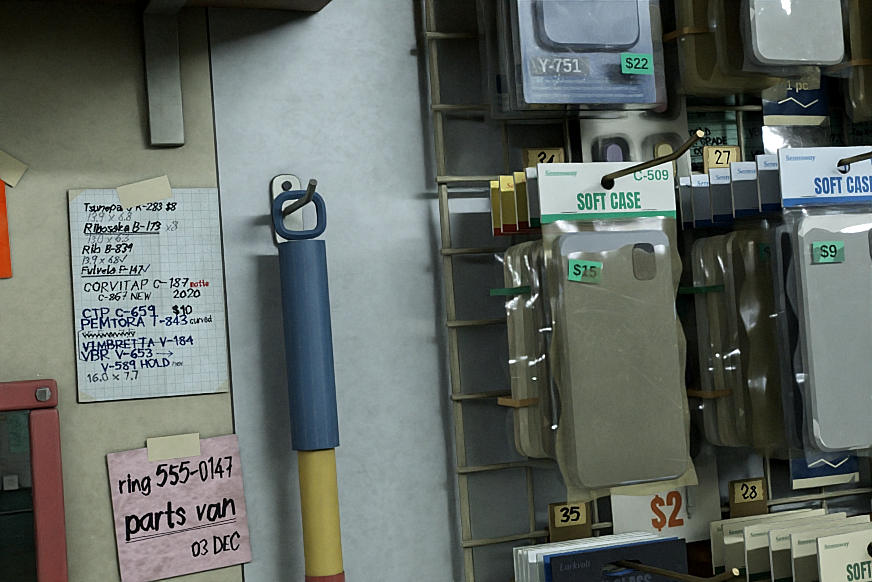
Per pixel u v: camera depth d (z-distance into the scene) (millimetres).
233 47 776
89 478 730
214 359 758
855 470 905
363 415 793
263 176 778
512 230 785
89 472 730
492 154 837
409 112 817
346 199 797
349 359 792
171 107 754
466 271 825
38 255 726
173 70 755
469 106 811
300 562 773
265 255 776
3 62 725
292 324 744
